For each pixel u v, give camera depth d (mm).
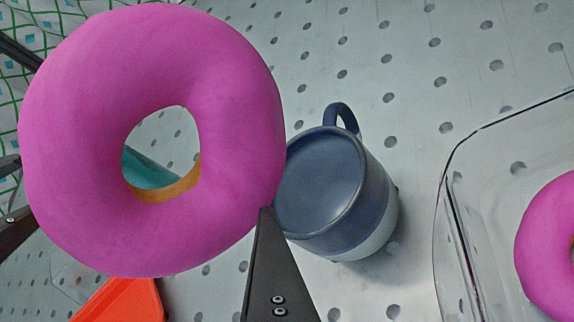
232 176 162
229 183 162
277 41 566
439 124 370
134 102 142
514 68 350
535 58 342
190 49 143
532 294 236
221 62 148
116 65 134
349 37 488
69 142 133
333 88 466
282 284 107
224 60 149
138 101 142
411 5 454
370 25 477
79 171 136
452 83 380
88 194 139
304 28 550
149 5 145
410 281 323
